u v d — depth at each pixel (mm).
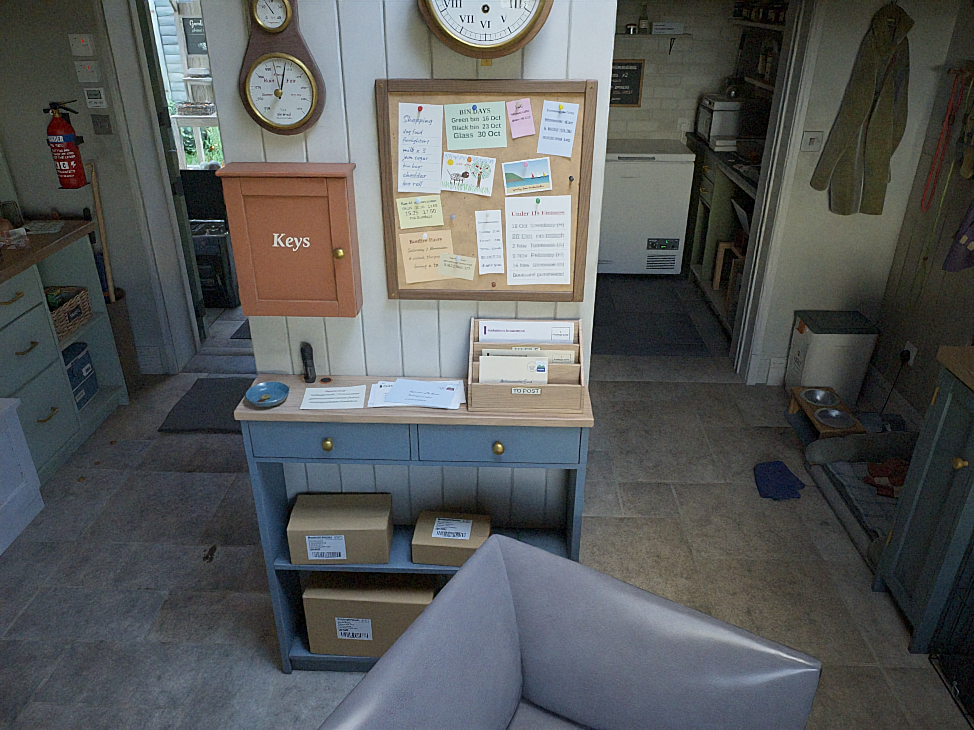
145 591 2448
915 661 2194
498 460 1778
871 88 2996
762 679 1320
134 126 3339
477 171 1635
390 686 1266
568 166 1625
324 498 2025
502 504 2067
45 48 3150
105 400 3375
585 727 1473
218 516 2797
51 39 3133
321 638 2090
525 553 1558
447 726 1278
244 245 1653
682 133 5153
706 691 1341
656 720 1376
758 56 4936
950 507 2030
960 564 2058
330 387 1840
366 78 1571
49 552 2617
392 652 1323
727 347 4121
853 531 2642
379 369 1888
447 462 1789
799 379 3496
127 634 2285
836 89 3106
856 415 3455
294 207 1616
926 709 2048
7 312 2678
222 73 1577
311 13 1518
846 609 2378
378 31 1528
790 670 1310
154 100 3601
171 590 2453
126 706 2056
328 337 1852
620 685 1388
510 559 1559
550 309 1795
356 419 1729
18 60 3176
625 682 1384
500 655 1423
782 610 2374
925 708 2051
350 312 1717
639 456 3158
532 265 1731
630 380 3773
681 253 5003
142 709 2047
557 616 1459
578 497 1824
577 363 1771
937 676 2146
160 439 3275
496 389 1704
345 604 2023
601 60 1537
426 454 1778
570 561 1530
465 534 1966
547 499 2054
